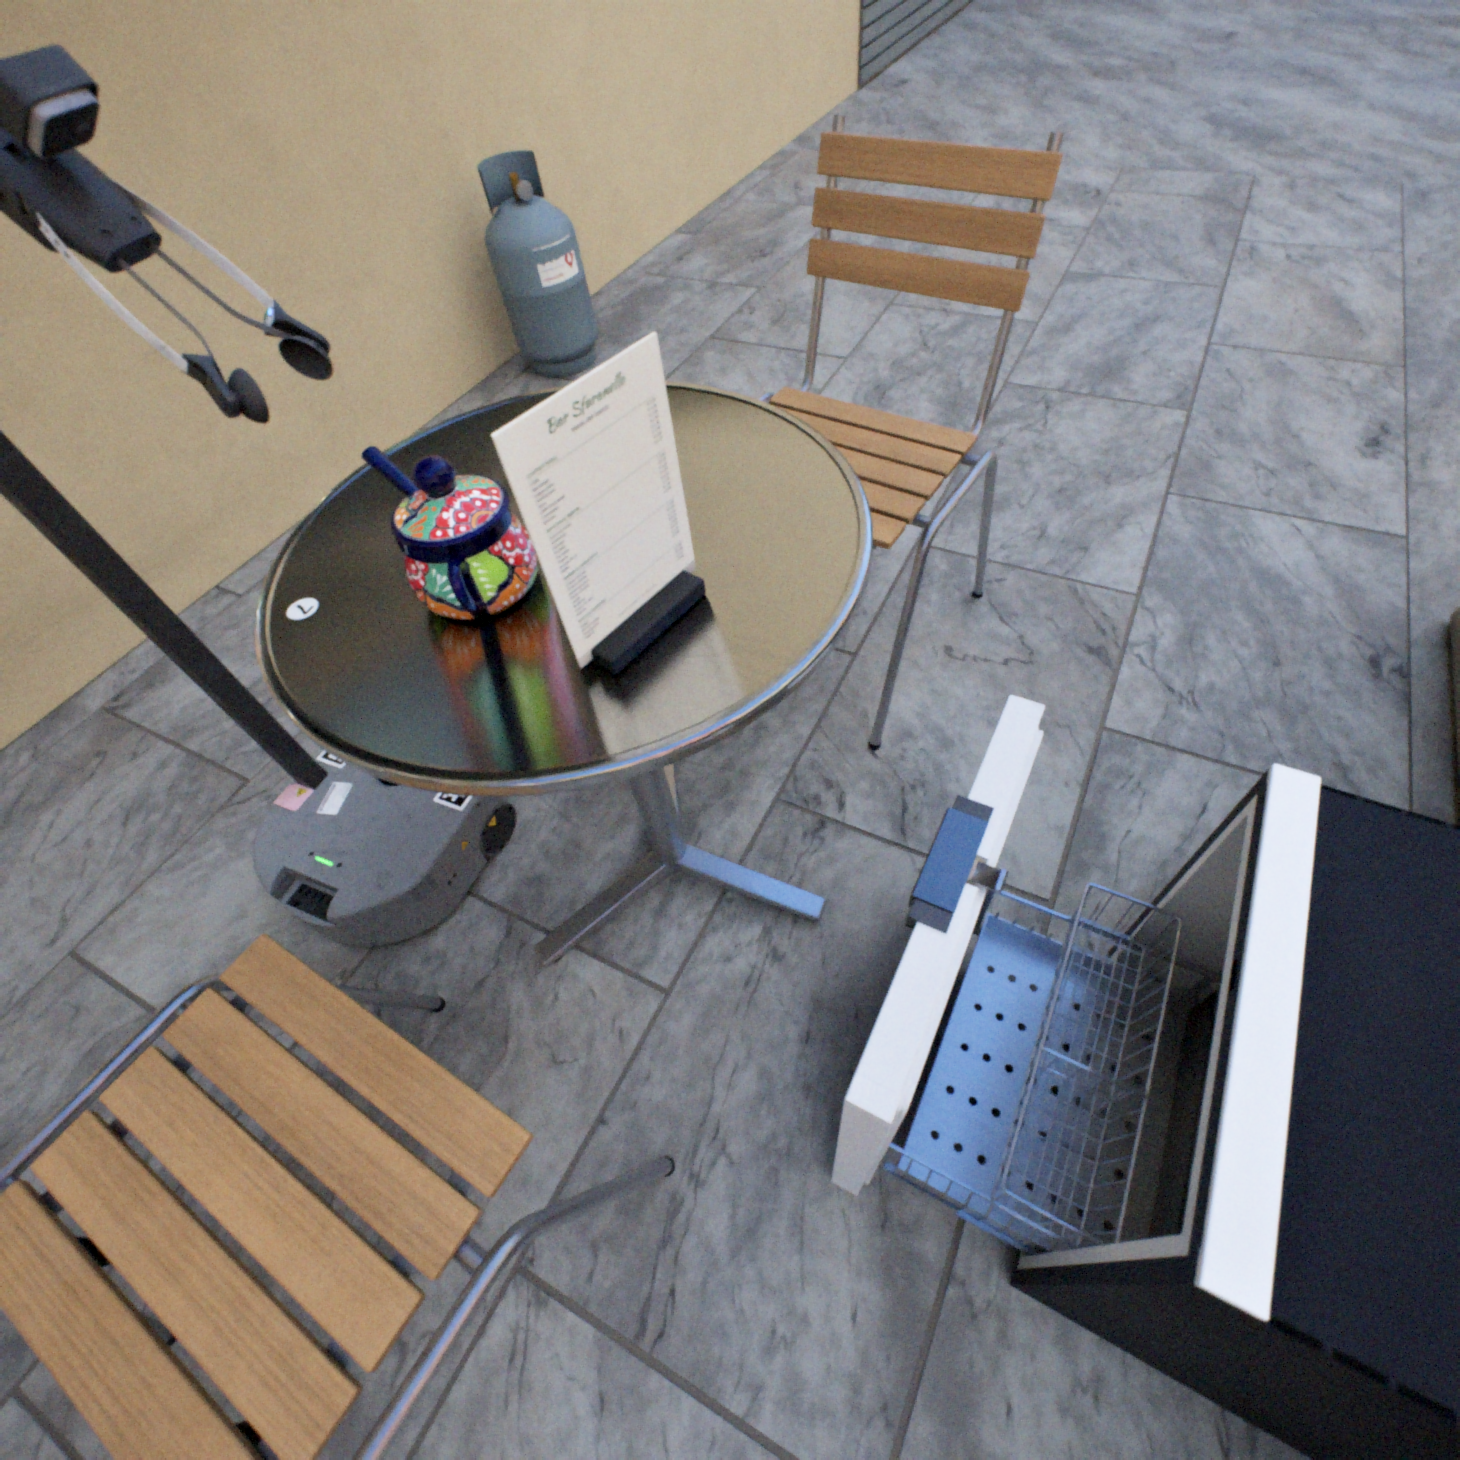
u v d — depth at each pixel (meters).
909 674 1.539
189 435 1.765
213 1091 1.146
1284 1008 0.553
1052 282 2.563
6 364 1.445
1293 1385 0.554
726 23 3.027
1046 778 1.357
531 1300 0.951
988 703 1.475
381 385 2.167
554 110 2.404
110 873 1.410
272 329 0.593
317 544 0.762
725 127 3.240
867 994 1.149
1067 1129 0.931
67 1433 0.910
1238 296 2.387
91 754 1.602
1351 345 2.152
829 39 3.782
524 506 0.486
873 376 2.285
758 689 0.587
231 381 0.559
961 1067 0.986
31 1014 1.250
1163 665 1.494
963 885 0.645
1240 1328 0.497
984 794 0.705
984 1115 0.949
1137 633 1.552
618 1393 0.887
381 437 2.221
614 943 1.237
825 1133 1.037
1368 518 1.702
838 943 1.203
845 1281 0.934
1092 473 1.895
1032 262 2.672
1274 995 0.559
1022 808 1.324
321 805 1.266
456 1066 1.137
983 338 2.368
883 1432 0.846
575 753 0.567
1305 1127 0.513
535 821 1.399
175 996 0.785
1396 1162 0.496
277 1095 0.703
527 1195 1.023
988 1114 0.949
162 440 1.719
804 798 1.377
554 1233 0.993
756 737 1.474
